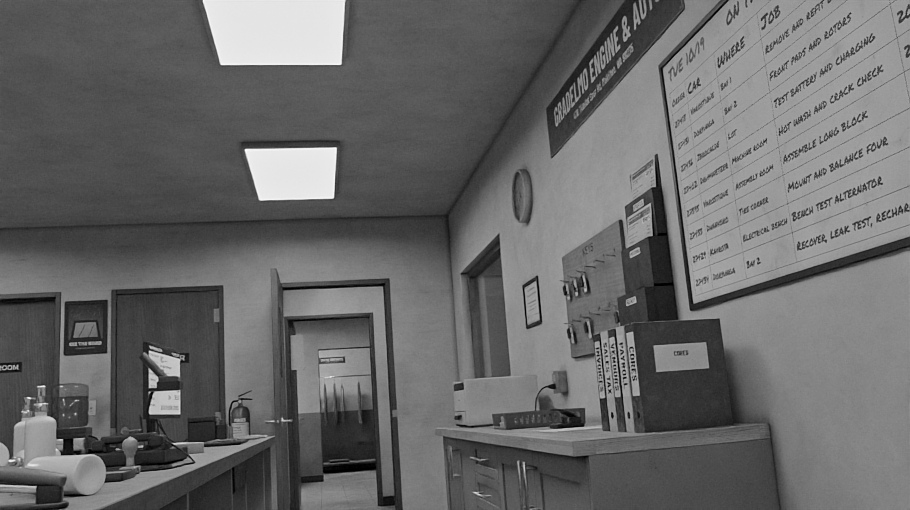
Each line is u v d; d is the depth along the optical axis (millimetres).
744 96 2150
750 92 2120
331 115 4531
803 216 1908
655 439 2027
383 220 6964
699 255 2443
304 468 12521
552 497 2347
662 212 2678
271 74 3932
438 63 3948
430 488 6566
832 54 1773
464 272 6535
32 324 6390
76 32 3362
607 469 1992
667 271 2637
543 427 3168
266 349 6580
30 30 3311
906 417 1586
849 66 1718
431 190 6238
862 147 1688
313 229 6848
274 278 5795
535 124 4196
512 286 4821
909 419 1578
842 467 1793
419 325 6828
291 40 3504
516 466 2741
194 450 2616
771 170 2036
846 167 1743
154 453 1958
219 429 3970
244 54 3603
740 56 2162
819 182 1841
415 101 4415
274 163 5175
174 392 3660
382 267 6878
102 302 6440
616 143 3087
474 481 3520
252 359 6546
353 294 9096
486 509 3280
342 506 8899
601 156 3254
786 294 1995
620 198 3068
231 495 2544
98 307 6427
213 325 6550
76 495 1169
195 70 3821
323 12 3280
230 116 4433
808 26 1856
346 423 14802
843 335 1778
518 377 4028
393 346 6756
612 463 1997
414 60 3894
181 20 3336
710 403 2143
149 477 1504
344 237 6878
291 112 4442
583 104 3424
